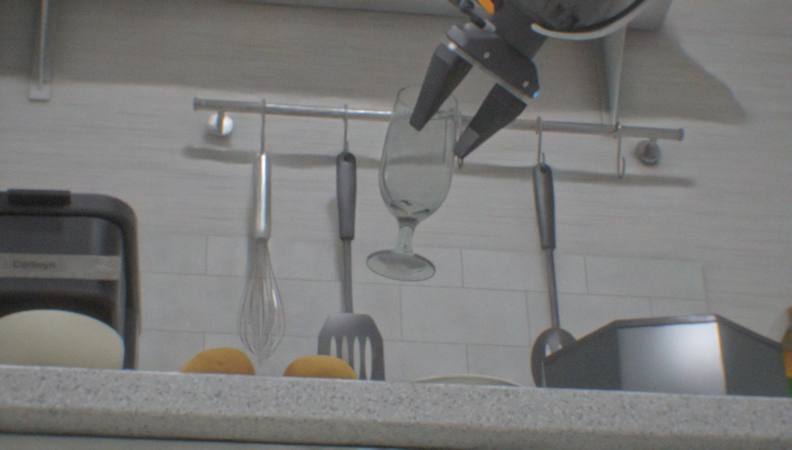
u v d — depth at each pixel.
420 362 2.140
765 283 2.281
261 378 1.394
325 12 2.406
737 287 2.272
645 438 1.421
